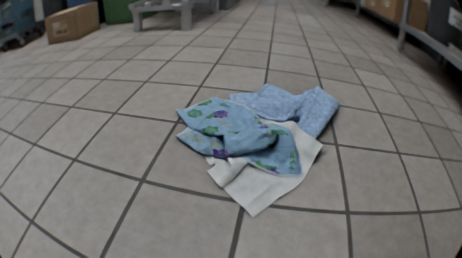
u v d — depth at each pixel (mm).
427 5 1145
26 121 468
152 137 436
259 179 352
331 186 347
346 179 357
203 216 306
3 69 928
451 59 592
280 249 265
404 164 377
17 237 216
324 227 288
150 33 1068
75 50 951
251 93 568
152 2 1011
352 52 942
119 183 342
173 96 559
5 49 1424
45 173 338
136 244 262
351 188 341
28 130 437
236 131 431
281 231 287
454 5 600
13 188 291
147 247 260
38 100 559
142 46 894
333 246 262
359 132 461
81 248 240
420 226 258
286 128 415
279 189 344
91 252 239
